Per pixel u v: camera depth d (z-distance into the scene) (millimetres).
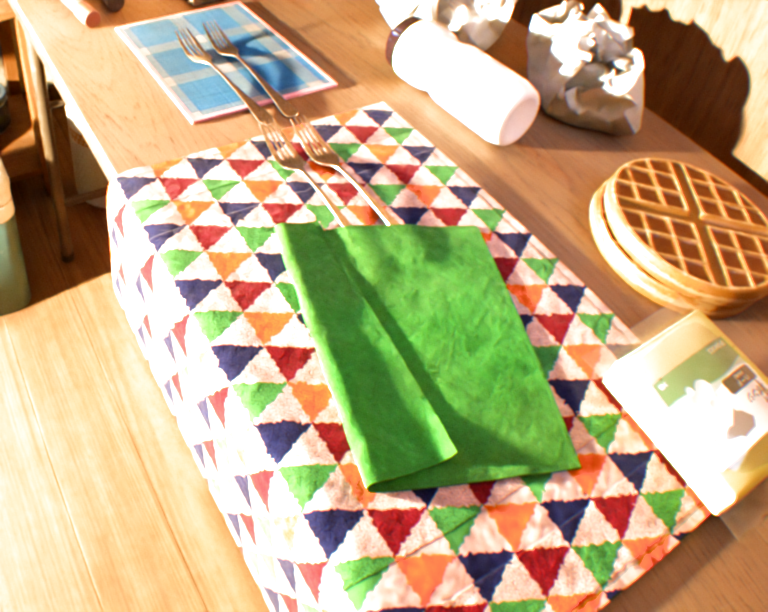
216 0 896
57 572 1041
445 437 390
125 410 1278
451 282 493
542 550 331
